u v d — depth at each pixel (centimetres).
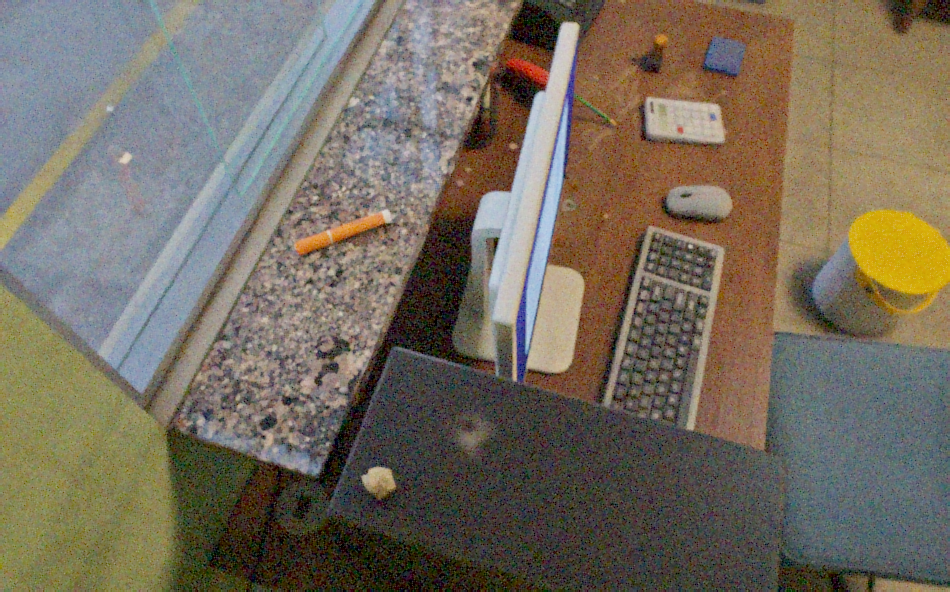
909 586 151.7
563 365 100.9
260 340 75.2
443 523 55.6
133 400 68.3
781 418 124.8
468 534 55.1
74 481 57.8
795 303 190.9
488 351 102.4
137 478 67.2
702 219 116.1
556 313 105.6
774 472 57.2
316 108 92.6
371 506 56.4
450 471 57.8
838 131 225.2
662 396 97.4
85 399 56.6
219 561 88.4
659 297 105.4
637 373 98.7
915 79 237.8
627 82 134.2
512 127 128.2
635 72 135.7
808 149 221.2
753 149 124.3
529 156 81.6
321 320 76.4
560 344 102.8
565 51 83.1
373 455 58.7
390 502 56.6
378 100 94.6
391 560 67.1
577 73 135.8
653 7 146.4
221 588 95.0
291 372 73.1
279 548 89.2
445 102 94.1
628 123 128.3
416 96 94.9
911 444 121.9
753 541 54.3
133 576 71.1
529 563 53.8
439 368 62.9
